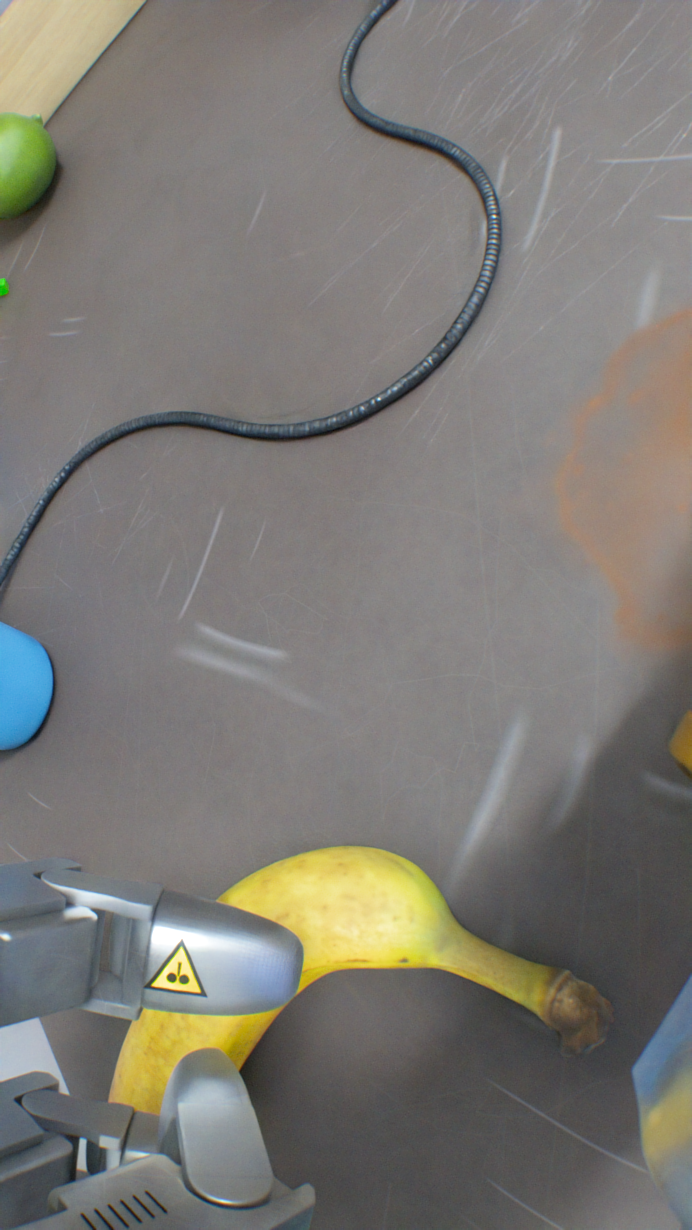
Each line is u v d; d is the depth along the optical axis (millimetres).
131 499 326
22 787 326
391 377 254
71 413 371
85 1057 265
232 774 257
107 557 326
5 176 419
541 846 185
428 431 240
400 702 224
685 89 200
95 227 405
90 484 347
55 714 323
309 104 317
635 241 203
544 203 227
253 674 262
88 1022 269
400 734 221
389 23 296
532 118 237
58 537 352
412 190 266
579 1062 162
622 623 185
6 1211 136
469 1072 179
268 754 250
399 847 212
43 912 146
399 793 217
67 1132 154
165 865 265
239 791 254
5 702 301
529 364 220
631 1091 152
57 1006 143
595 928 170
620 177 210
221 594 280
